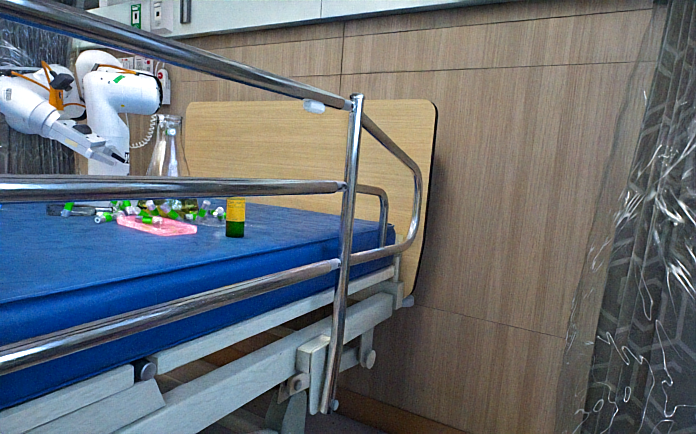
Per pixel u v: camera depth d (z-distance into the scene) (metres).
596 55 1.111
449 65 1.296
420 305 1.412
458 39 1.277
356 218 1.254
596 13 1.103
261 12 1.571
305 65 1.546
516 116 1.218
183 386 0.677
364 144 1.323
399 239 1.288
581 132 1.143
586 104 1.131
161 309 0.499
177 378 1.777
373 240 1.073
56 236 0.707
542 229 1.211
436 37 1.308
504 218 1.258
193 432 0.660
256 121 1.522
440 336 1.387
